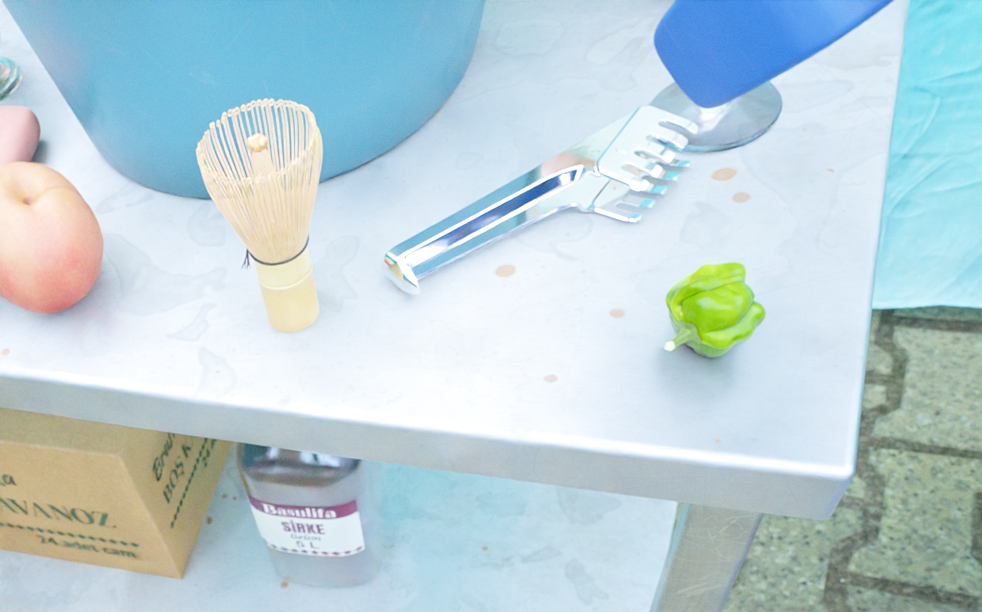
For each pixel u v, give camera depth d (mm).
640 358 491
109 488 1082
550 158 541
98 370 568
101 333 584
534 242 548
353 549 1100
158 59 527
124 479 1055
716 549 544
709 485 468
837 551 1275
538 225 554
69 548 1250
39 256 547
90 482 1082
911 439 1335
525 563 1149
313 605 1178
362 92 560
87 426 1049
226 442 1310
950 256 1329
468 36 600
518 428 485
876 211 509
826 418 452
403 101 584
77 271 563
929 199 1263
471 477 1228
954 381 1367
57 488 1116
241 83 535
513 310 525
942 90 1154
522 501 1194
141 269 606
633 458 469
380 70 553
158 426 579
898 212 1283
